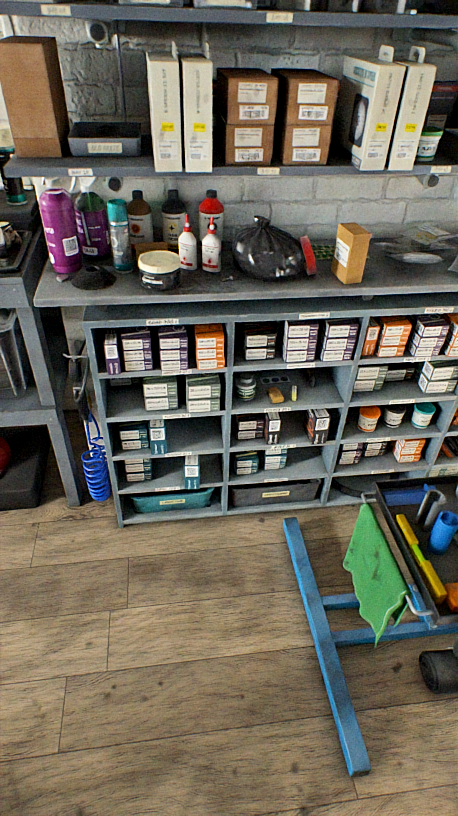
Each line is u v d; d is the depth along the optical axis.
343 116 1.214
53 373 1.606
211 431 1.732
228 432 1.623
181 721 1.369
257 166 1.142
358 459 1.849
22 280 1.318
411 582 1.716
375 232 1.639
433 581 1.006
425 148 1.197
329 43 1.300
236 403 1.591
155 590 1.666
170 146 1.057
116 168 1.105
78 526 1.858
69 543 1.800
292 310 1.380
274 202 1.535
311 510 1.946
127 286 1.322
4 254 1.333
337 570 1.743
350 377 1.545
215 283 1.351
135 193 1.394
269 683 1.450
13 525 1.854
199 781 1.266
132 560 1.752
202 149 1.065
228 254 1.507
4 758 1.294
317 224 1.596
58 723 1.358
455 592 0.997
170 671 1.468
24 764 1.285
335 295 1.355
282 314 1.368
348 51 1.316
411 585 1.626
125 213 1.296
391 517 1.138
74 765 1.286
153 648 1.519
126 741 1.329
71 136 1.180
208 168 1.090
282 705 1.406
